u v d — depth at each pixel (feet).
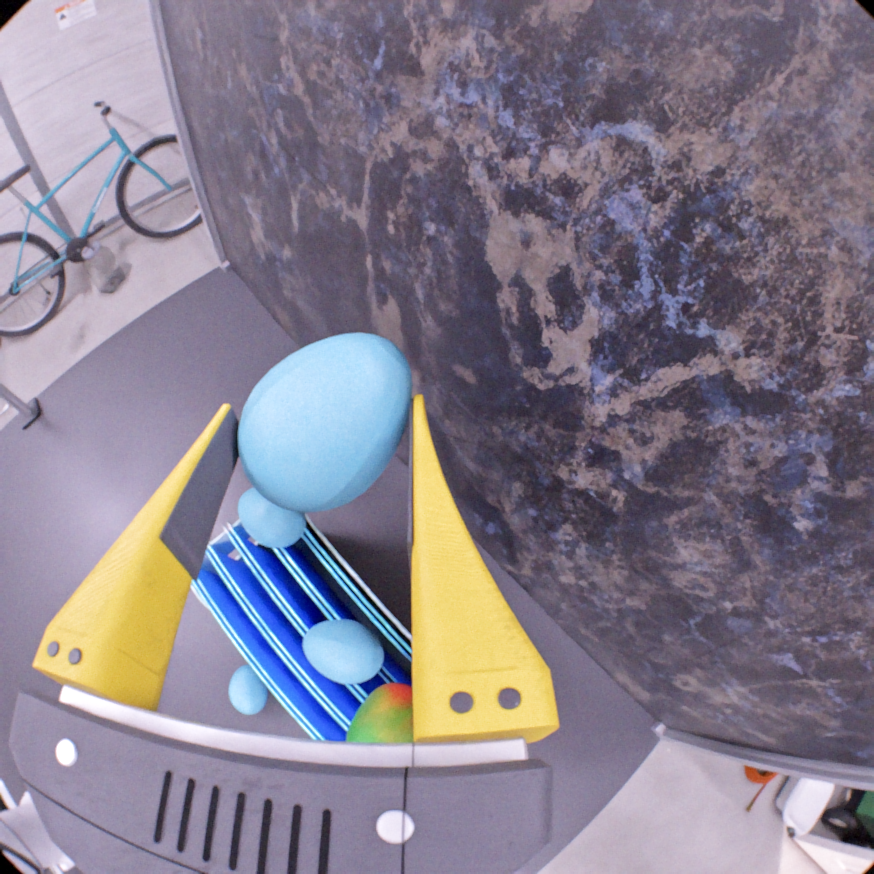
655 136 0.420
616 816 3.237
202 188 2.149
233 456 0.470
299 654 1.267
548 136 0.541
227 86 1.112
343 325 1.739
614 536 1.131
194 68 1.188
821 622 0.623
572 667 1.950
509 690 0.215
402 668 1.802
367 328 1.564
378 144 0.833
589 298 0.711
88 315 5.152
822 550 0.560
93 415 2.167
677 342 0.618
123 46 3.350
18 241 3.702
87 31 2.651
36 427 2.051
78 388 2.227
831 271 0.344
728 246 0.448
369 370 0.429
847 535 0.498
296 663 1.133
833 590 0.567
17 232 3.610
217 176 1.818
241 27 0.803
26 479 1.892
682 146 0.402
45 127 3.409
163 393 2.309
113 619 0.237
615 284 0.647
